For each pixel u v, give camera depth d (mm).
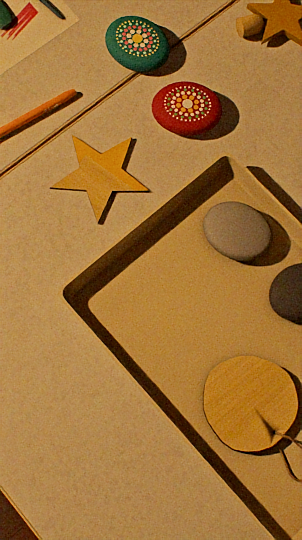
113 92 738
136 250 685
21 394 651
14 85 732
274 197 682
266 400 643
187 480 634
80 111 727
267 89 737
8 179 705
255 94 735
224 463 635
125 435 643
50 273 681
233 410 640
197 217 695
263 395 644
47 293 676
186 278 678
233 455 637
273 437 635
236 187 704
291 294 660
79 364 659
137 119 725
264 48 749
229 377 648
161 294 674
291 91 737
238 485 630
